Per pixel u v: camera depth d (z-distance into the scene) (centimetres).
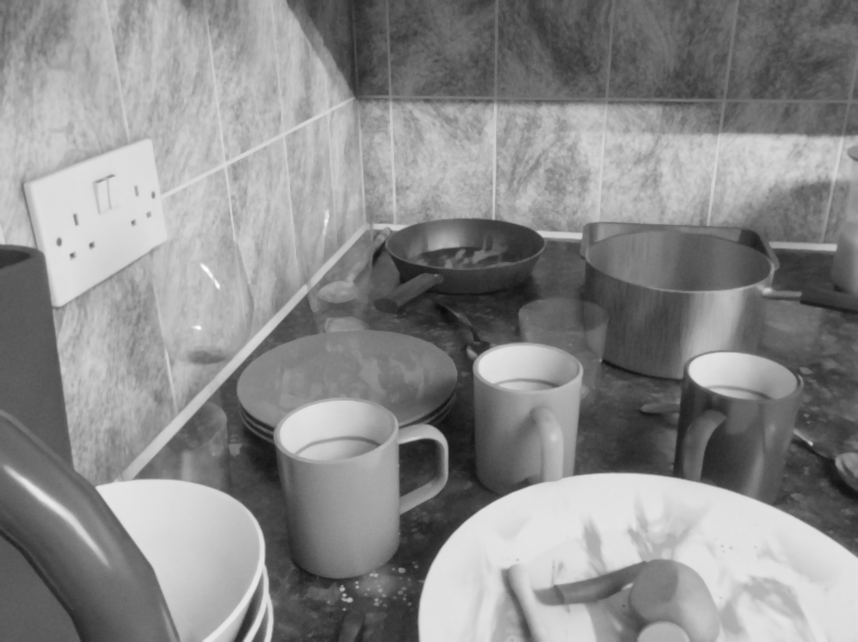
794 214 110.0
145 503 45.5
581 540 51.2
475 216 120.1
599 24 105.5
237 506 43.2
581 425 70.0
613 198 114.5
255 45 82.1
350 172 115.8
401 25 111.0
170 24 66.0
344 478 49.3
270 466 65.3
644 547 50.5
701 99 106.6
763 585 47.2
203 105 72.4
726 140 108.0
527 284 101.1
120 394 62.7
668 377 76.8
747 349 77.3
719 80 105.1
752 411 54.6
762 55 102.8
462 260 108.4
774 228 111.3
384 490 51.4
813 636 43.6
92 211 56.2
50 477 7.7
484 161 116.4
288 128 92.1
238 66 78.6
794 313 91.0
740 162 108.7
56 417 16.3
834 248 110.4
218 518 44.1
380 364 76.2
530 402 56.4
